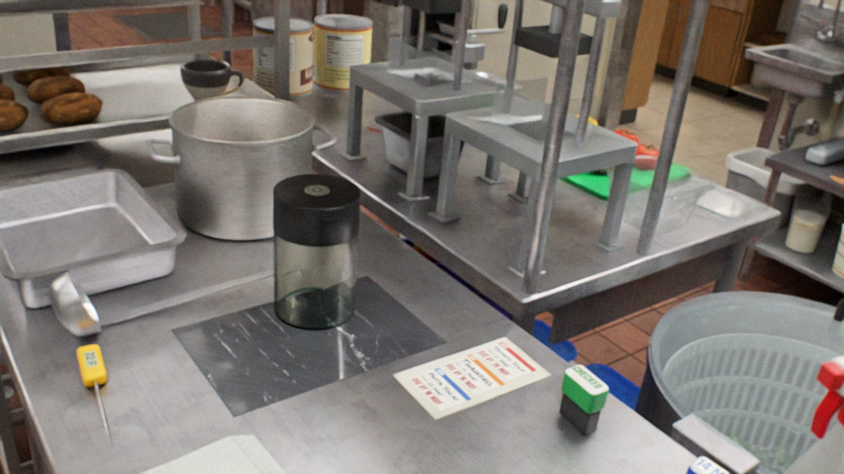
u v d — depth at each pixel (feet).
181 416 3.059
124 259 3.762
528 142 4.252
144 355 3.383
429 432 3.098
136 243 4.227
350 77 5.329
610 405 3.339
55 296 3.303
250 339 3.550
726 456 3.518
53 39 8.819
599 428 3.200
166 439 2.938
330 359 3.467
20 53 8.674
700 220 5.135
